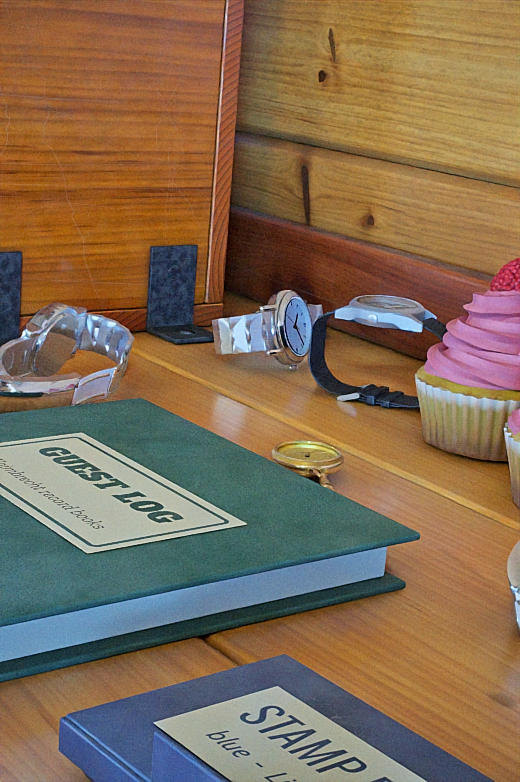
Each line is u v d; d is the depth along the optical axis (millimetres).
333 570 438
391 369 725
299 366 717
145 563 401
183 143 746
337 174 817
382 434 613
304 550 420
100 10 700
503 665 403
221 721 329
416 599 443
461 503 539
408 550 483
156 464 486
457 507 529
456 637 418
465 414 578
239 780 305
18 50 681
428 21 747
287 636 410
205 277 776
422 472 567
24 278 713
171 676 380
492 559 481
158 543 417
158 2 717
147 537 420
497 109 712
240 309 837
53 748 340
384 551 449
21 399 581
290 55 843
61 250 721
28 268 713
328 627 418
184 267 763
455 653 408
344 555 439
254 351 683
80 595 377
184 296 768
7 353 602
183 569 399
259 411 639
